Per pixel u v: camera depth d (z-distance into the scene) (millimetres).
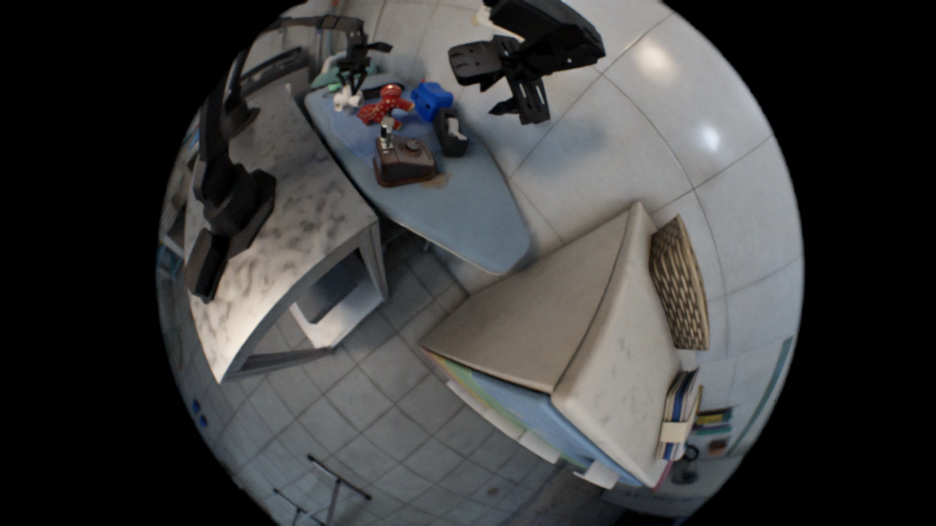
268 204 207
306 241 241
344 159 324
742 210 125
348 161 326
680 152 200
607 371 130
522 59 131
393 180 341
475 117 483
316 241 249
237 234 163
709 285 264
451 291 1218
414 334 1050
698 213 231
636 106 211
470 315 695
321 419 652
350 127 346
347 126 344
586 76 234
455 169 430
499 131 471
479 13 202
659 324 201
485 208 427
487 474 882
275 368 294
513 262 416
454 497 730
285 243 221
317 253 245
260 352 590
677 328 205
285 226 226
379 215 696
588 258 329
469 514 681
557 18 50
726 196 153
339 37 410
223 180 95
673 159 222
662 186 274
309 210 253
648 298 199
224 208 109
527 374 184
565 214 503
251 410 392
